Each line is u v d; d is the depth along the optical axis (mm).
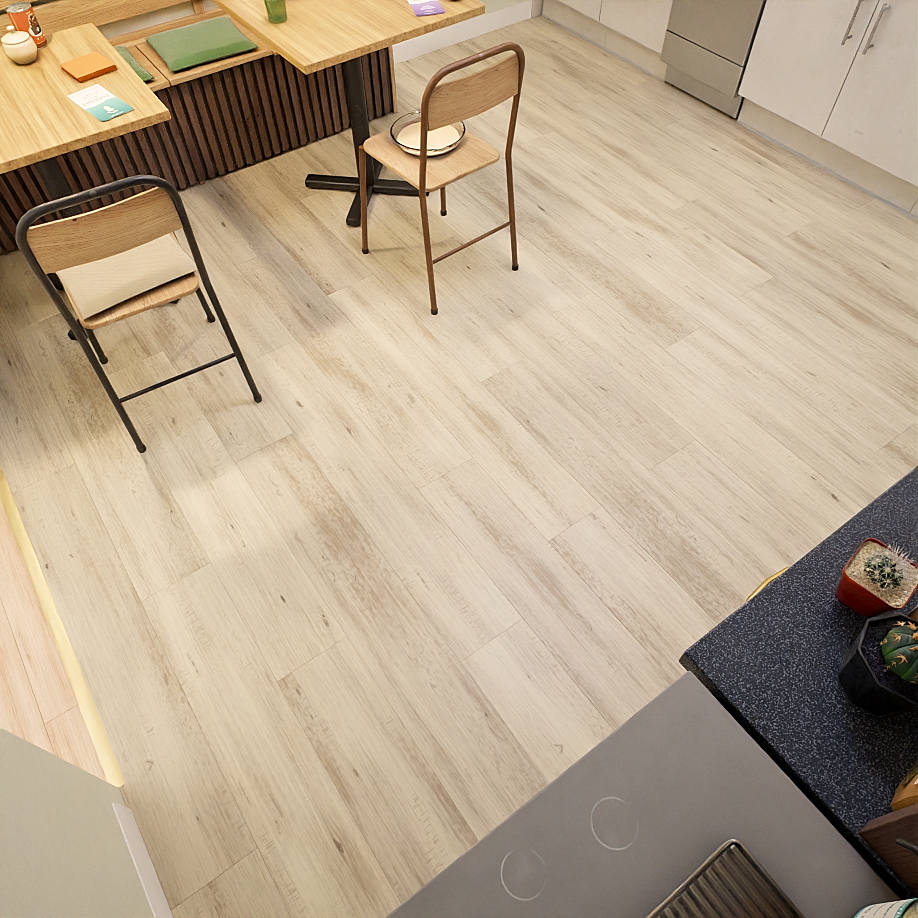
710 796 776
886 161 2757
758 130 3220
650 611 1860
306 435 2227
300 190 3018
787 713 827
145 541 2008
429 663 1786
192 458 2180
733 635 884
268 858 1535
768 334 2463
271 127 3063
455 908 718
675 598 1881
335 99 3151
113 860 1361
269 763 1650
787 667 859
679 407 2273
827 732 814
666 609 1863
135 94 2039
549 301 2580
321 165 3129
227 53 2765
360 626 1847
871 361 2380
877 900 716
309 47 2198
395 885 1501
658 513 2038
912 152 2664
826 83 2804
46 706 1736
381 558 1965
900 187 2824
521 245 2775
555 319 2524
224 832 1566
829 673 854
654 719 825
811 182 2998
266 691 1750
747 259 2705
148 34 2908
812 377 2341
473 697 1734
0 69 2142
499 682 1755
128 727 1703
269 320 2542
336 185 2982
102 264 1969
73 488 2120
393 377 2369
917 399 2278
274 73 2927
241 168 3124
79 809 1341
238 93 2891
